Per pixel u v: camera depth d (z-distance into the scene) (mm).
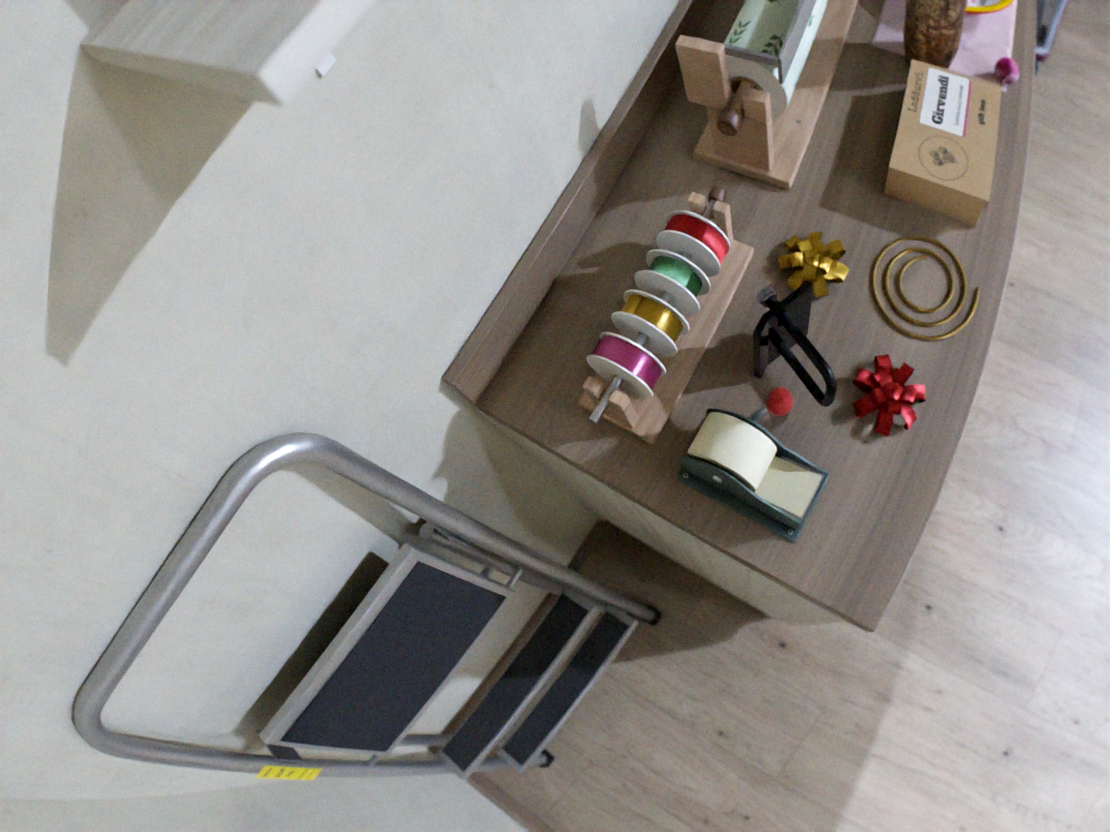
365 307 625
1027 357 1089
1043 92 1291
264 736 670
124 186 415
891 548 485
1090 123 1163
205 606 612
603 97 796
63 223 392
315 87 496
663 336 621
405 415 733
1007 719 748
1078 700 650
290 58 222
